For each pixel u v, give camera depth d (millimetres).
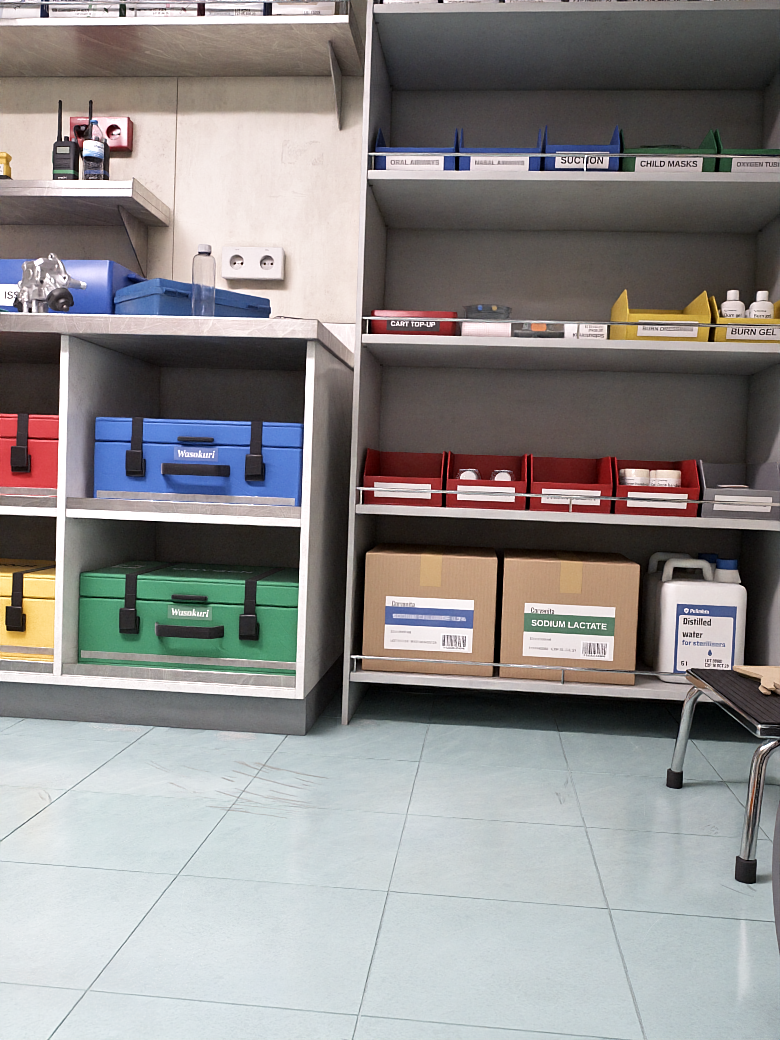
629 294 2410
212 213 2513
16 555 2592
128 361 2304
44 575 2088
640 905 1252
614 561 2132
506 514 2052
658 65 2243
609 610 2069
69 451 2000
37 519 2582
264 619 2033
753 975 1082
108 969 1044
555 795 1681
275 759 1832
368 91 2046
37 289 2003
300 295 2499
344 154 2474
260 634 2035
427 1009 988
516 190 2096
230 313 2155
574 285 2422
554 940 1148
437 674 2113
